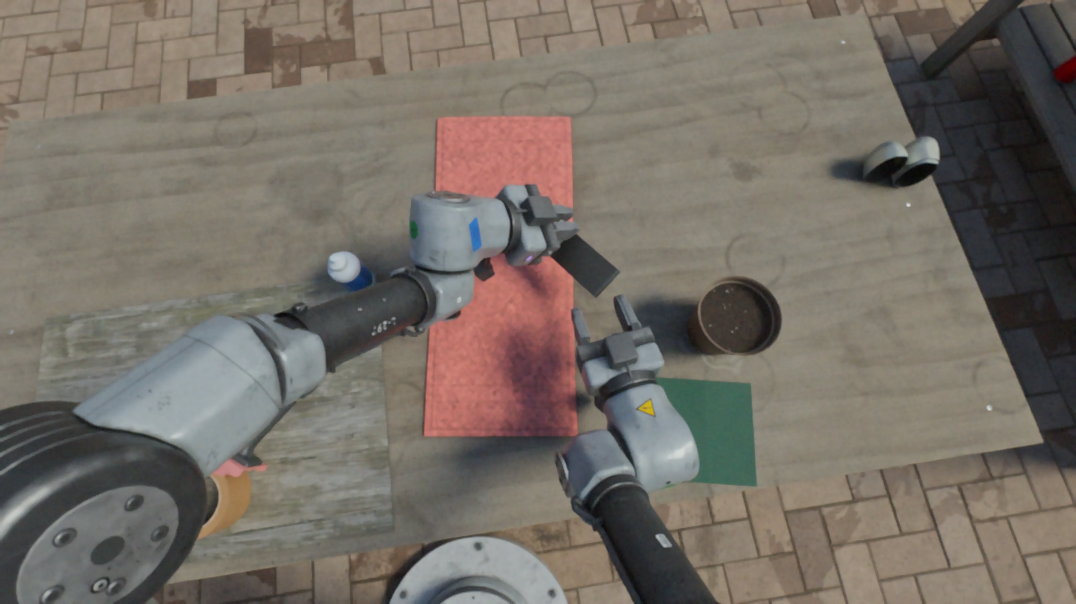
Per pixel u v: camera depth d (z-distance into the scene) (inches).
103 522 9.37
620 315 23.73
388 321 17.53
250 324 13.16
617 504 16.54
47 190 30.98
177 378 11.31
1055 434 56.66
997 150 66.90
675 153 31.40
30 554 8.41
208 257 29.66
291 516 25.56
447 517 25.58
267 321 14.60
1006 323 60.31
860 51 33.48
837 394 27.17
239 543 25.23
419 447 26.55
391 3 74.54
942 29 72.58
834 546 53.66
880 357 27.72
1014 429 26.60
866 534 53.90
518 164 31.05
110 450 9.45
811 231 29.86
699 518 54.47
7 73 71.48
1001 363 27.58
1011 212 64.38
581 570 53.12
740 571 52.97
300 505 25.71
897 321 28.29
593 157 31.36
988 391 27.16
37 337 28.37
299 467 26.23
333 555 25.12
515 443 26.57
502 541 52.21
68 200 30.78
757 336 24.91
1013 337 59.80
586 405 27.10
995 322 60.42
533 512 25.62
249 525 25.46
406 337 28.22
